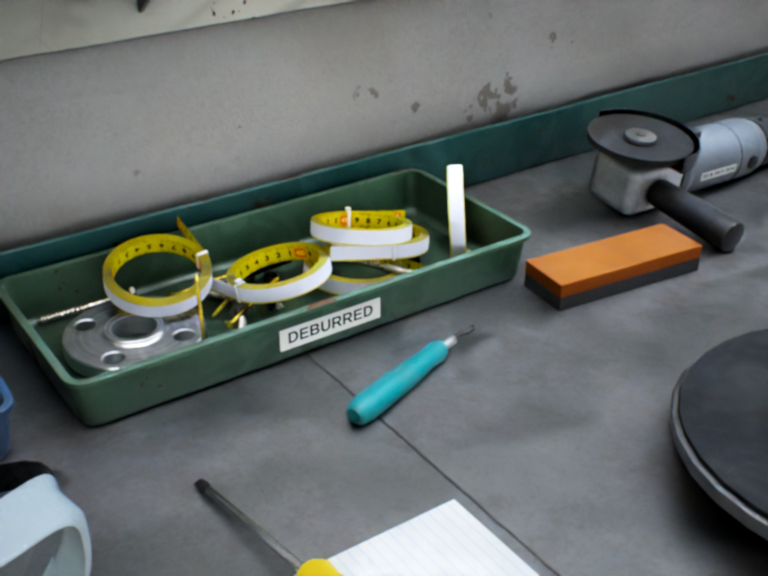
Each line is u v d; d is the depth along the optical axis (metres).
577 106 1.128
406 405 0.749
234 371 0.772
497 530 0.637
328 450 0.705
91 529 0.639
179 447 0.708
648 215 1.022
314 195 0.957
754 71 1.278
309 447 0.708
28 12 0.793
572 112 1.127
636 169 0.986
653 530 0.637
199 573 0.607
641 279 0.894
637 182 0.986
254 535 0.634
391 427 0.728
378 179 0.991
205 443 0.712
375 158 1.000
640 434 0.719
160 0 0.847
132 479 0.680
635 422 0.731
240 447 0.708
